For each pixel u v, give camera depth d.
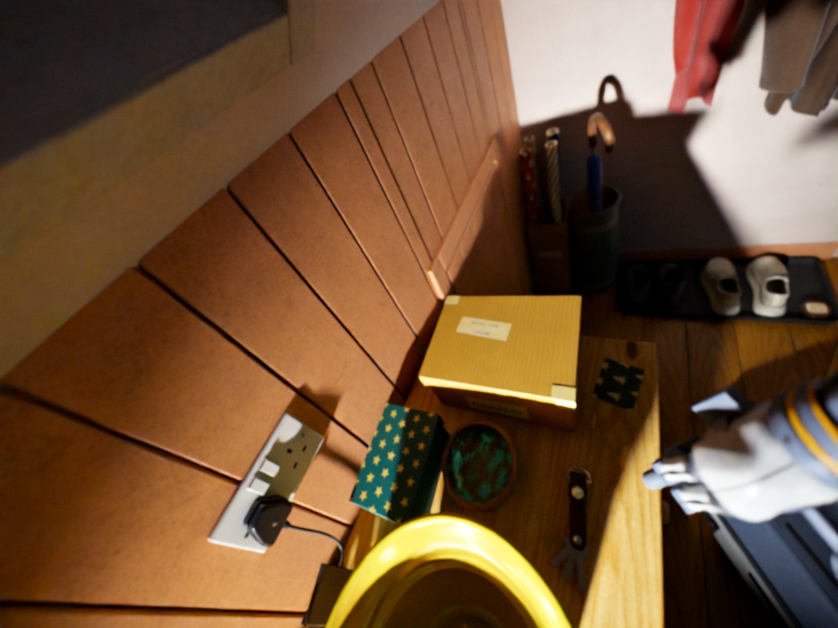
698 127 1.081
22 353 0.235
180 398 0.326
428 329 0.756
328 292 0.488
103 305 0.274
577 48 1.060
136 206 0.263
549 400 0.440
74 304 0.255
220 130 0.307
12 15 0.200
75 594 0.269
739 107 1.002
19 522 0.241
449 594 0.419
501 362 0.503
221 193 0.350
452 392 0.563
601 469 0.455
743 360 1.112
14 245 0.190
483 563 0.380
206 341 0.344
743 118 1.017
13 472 0.237
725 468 0.213
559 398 0.429
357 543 0.536
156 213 0.285
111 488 0.285
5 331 0.217
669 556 0.896
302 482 0.464
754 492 0.200
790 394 0.201
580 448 0.483
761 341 1.124
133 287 0.290
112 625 0.290
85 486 0.271
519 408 0.507
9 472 0.236
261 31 0.283
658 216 1.353
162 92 0.227
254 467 0.391
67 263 0.234
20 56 0.192
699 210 1.270
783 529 0.672
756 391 1.043
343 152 0.498
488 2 0.959
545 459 0.494
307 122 0.439
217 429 0.359
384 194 0.597
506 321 0.550
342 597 0.379
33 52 0.196
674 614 0.828
